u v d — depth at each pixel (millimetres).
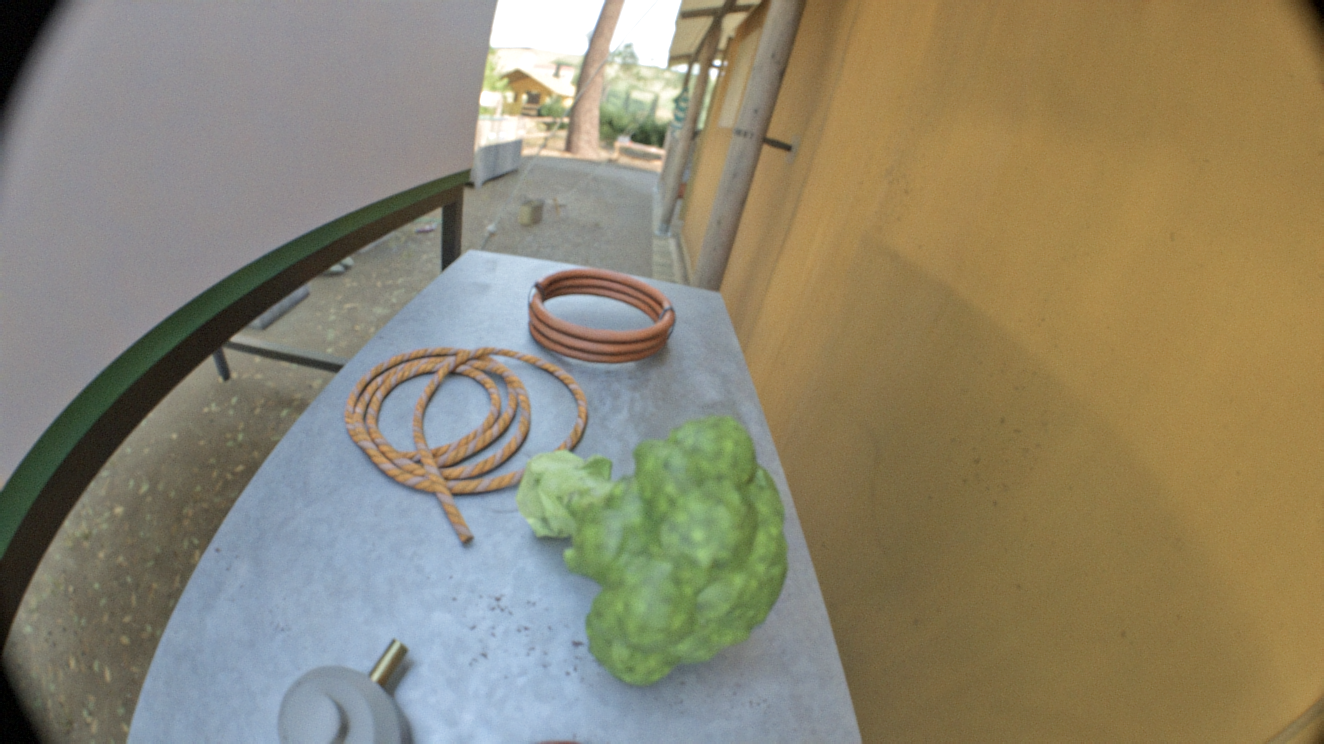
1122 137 256
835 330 921
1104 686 210
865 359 789
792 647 250
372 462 281
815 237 1078
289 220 346
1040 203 395
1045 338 392
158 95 102
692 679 220
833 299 946
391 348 401
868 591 638
